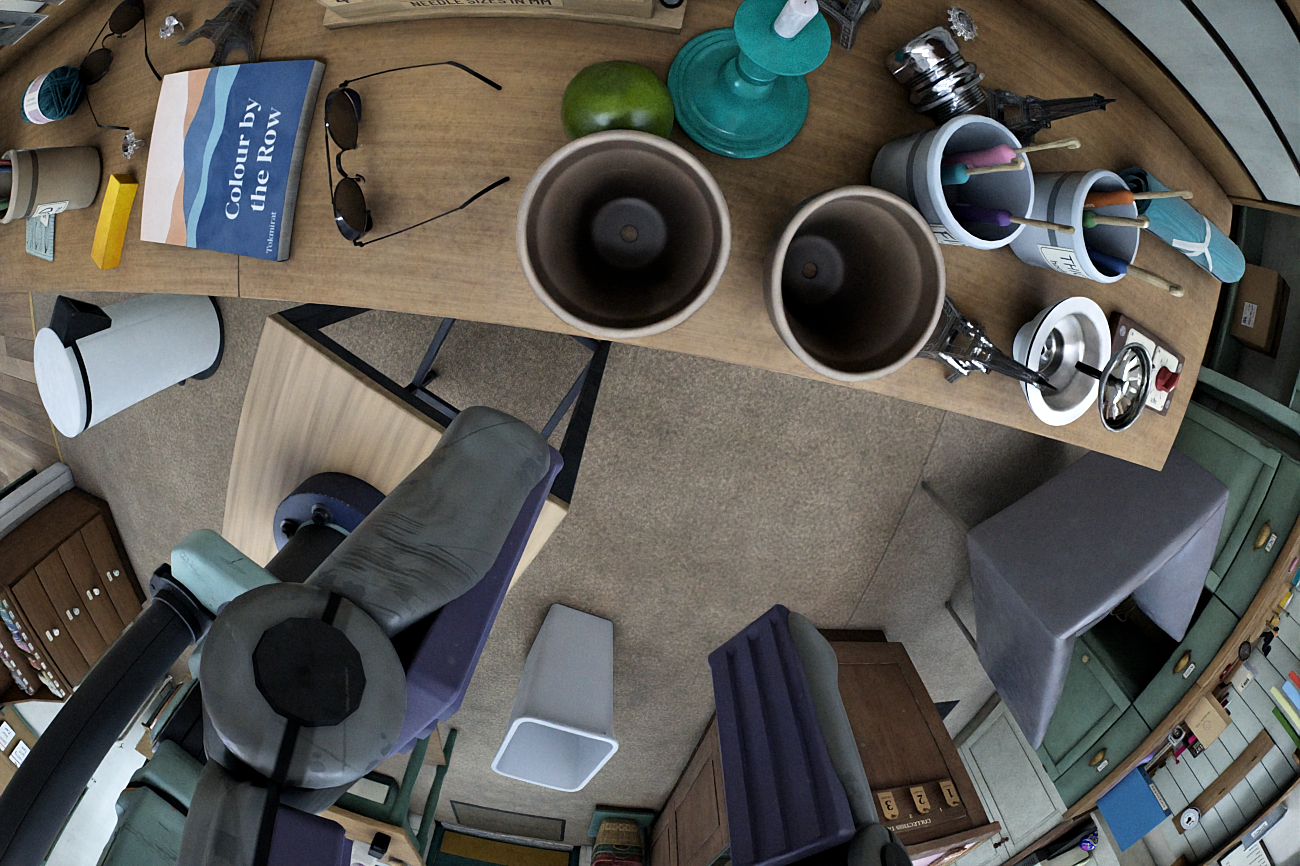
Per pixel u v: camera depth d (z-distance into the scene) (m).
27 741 0.765
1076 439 0.389
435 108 0.285
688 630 1.629
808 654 0.058
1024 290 0.331
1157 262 0.303
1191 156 0.243
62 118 0.201
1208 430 0.903
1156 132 0.244
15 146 0.205
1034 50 0.239
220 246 0.301
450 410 1.159
